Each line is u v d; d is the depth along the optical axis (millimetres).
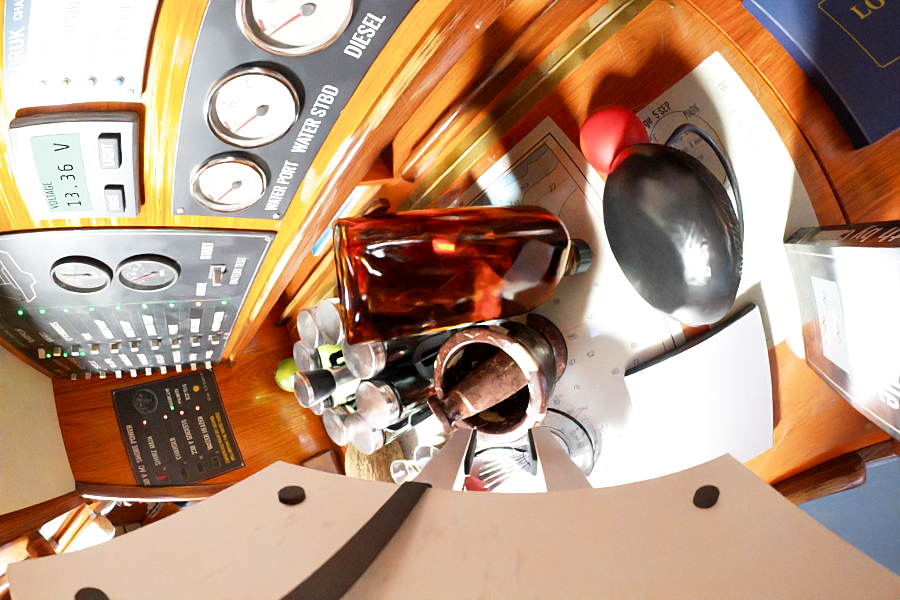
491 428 221
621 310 202
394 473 361
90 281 206
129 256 202
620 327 204
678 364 150
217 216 201
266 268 301
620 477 198
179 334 383
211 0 74
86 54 65
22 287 166
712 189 72
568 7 146
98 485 362
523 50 199
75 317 246
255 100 129
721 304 85
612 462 207
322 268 518
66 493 285
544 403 179
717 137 98
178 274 244
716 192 71
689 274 96
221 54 100
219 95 119
